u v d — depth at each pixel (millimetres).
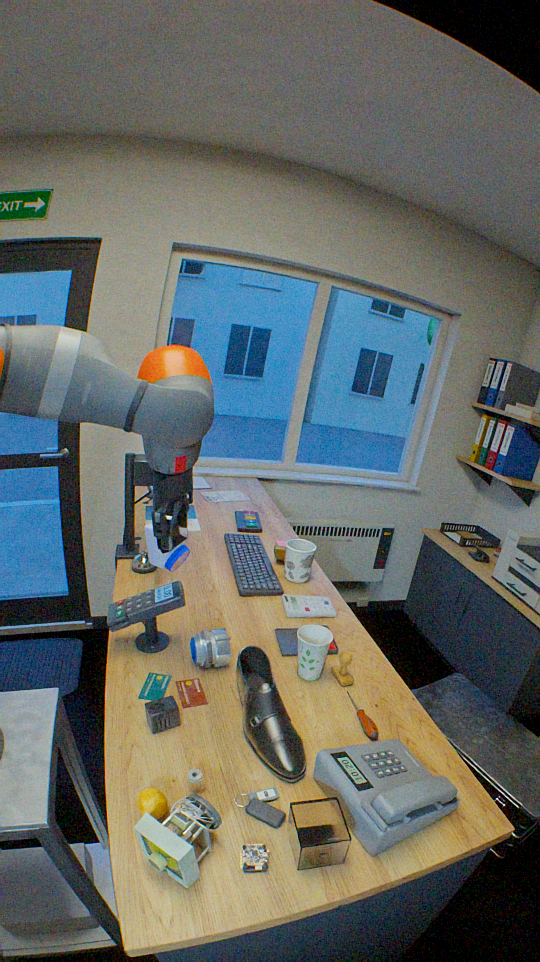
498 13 329
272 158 1298
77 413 461
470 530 3061
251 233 1520
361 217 1678
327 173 1453
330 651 1079
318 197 1525
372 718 929
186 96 721
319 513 2636
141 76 538
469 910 1480
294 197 1481
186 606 1099
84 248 1218
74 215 1058
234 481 2142
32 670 1833
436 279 2063
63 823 1284
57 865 649
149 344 1630
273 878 571
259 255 1622
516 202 1434
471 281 2148
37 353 365
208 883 532
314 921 613
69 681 1872
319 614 1210
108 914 828
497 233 1878
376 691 1010
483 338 2419
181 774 677
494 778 1665
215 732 779
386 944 942
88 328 1429
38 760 678
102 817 1108
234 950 559
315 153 1252
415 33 460
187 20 328
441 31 427
